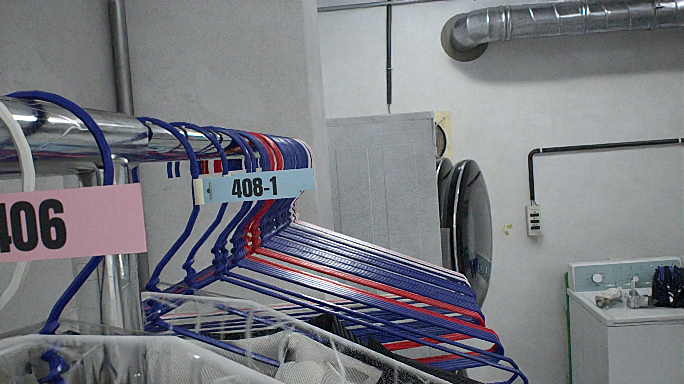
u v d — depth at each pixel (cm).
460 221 166.2
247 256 44.9
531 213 375.4
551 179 378.0
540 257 381.9
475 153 381.0
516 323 386.1
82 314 22.0
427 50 379.2
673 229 373.5
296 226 65.5
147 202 124.1
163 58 121.7
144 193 124.0
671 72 367.1
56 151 18.0
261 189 26.9
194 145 31.8
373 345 31.3
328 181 143.0
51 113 18.1
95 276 21.7
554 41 372.0
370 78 383.4
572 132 374.9
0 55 85.5
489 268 194.6
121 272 22.1
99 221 9.9
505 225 382.1
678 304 294.1
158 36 121.5
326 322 32.9
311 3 133.5
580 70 371.8
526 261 382.8
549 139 376.4
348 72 384.4
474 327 47.2
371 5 377.2
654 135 370.6
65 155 18.6
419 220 159.8
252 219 44.0
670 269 327.0
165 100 122.3
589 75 371.6
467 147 381.2
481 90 378.0
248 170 37.1
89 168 21.0
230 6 119.8
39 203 9.9
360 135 159.8
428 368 32.4
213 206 123.0
